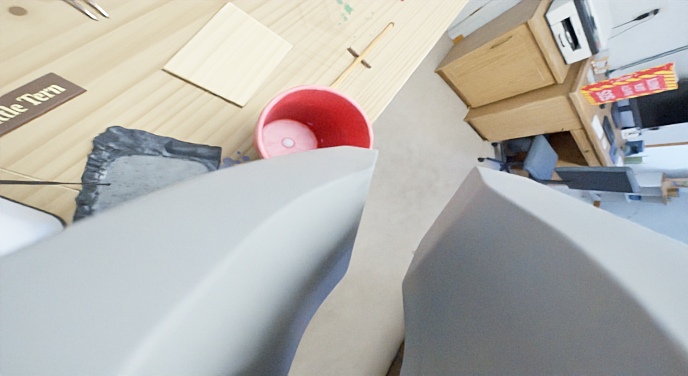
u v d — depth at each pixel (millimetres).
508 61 1337
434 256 60
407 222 1569
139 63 184
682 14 1146
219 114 215
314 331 1222
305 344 1197
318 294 64
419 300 65
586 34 1135
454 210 59
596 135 1449
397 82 332
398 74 333
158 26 189
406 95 1521
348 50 287
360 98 299
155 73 189
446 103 1749
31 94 153
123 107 180
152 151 177
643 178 3217
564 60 1294
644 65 1420
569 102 1302
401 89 1495
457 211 54
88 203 159
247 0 224
